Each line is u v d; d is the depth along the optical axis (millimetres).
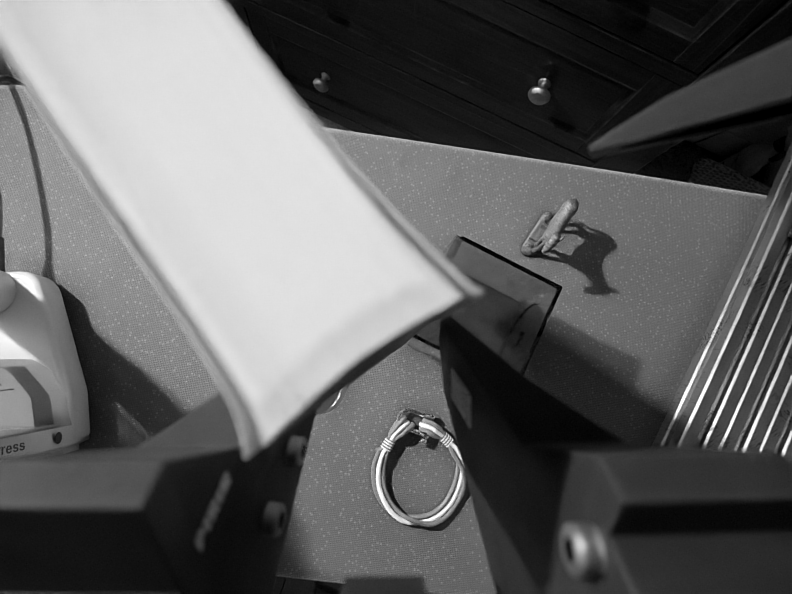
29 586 54
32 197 367
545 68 673
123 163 50
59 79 51
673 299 389
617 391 375
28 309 327
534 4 570
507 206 391
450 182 391
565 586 61
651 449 59
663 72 578
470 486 103
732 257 398
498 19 619
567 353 377
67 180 371
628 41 563
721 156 1266
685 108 79
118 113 50
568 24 575
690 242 397
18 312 327
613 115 689
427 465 358
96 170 50
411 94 867
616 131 86
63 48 52
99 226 368
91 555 51
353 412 360
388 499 347
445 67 765
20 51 52
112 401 350
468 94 794
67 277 361
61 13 52
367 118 1025
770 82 72
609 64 606
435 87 814
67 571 52
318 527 347
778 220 374
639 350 381
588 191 398
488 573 350
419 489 355
